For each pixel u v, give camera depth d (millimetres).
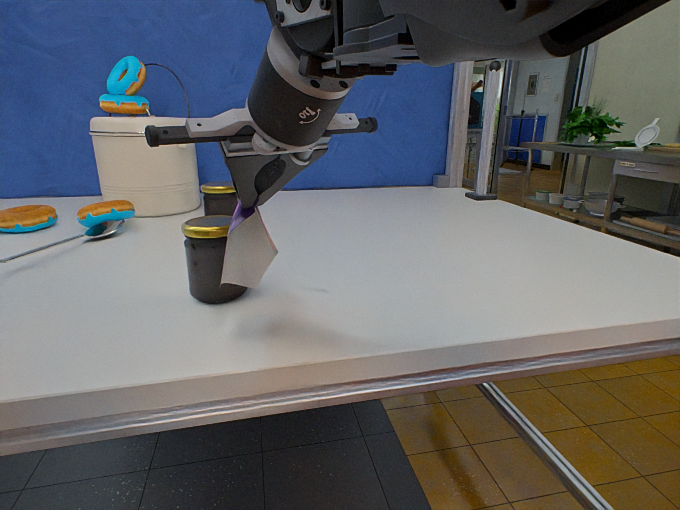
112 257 639
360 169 1264
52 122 1037
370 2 141
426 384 424
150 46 1048
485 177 1106
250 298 501
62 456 1202
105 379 346
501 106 5082
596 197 3348
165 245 700
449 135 1274
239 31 1081
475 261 637
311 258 643
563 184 4161
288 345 399
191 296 505
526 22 74
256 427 1317
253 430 1304
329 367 379
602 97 3674
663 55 3127
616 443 1269
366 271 591
